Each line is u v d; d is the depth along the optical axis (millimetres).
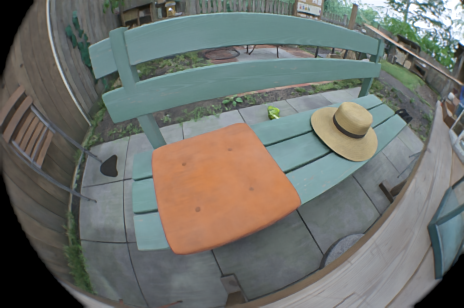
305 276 449
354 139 516
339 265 74
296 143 541
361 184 835
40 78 310
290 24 421
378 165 941
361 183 841
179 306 265
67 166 610
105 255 356
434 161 136
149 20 2111
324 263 464
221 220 307
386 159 979
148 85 365
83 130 957
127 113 374
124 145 1001
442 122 241
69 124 739
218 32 366
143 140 1057
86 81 1046
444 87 2832
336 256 464
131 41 280
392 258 57
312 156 498
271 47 3110
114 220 561
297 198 359
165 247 259
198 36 352
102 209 583
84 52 910
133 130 1125
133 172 409
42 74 326
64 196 451
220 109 1378
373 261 64
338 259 87
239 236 288
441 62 2719
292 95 1609
